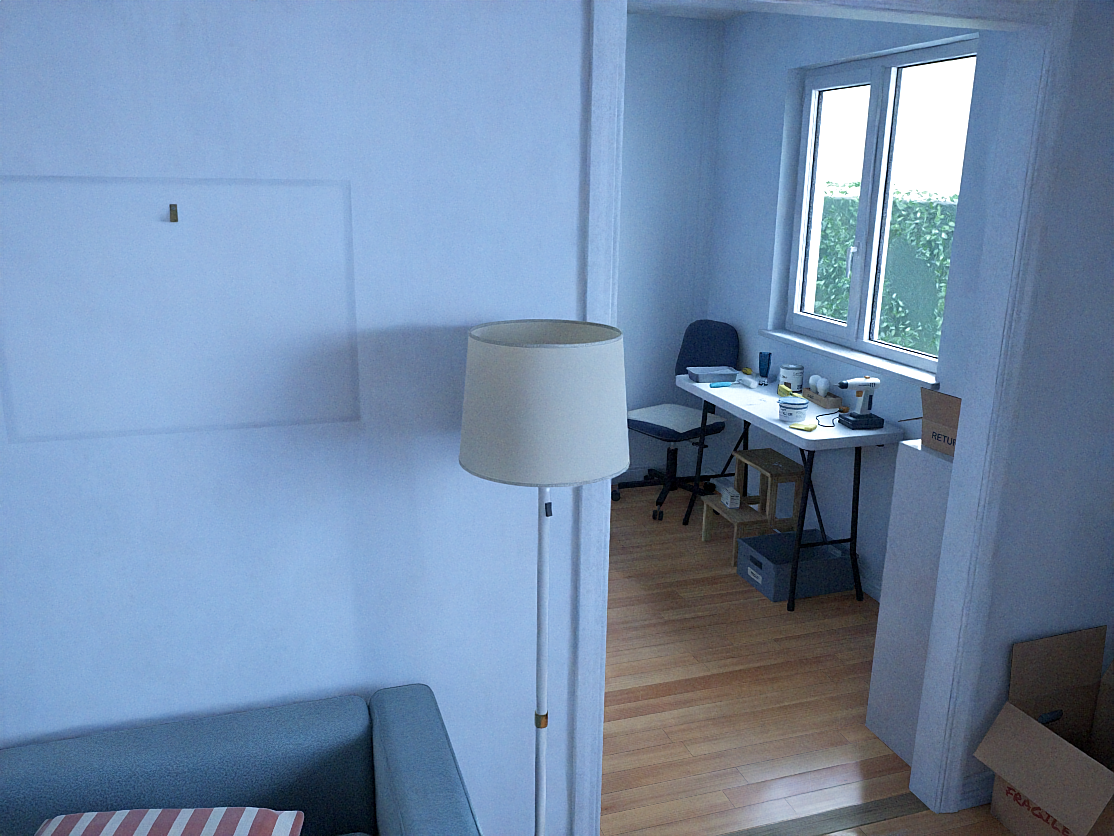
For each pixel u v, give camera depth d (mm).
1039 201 2091
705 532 4372
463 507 1854
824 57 3911
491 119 1675
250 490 1710
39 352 1540
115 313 1561
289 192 1599
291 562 1771
